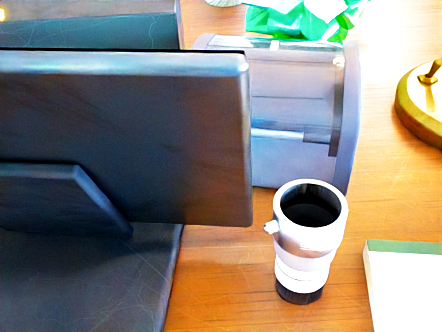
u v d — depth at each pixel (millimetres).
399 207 339
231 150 194
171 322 280
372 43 514
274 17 454
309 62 338
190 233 329
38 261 303
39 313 275
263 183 349
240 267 307
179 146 194
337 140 309
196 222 296
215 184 231
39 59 149
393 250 292
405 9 571
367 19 556
